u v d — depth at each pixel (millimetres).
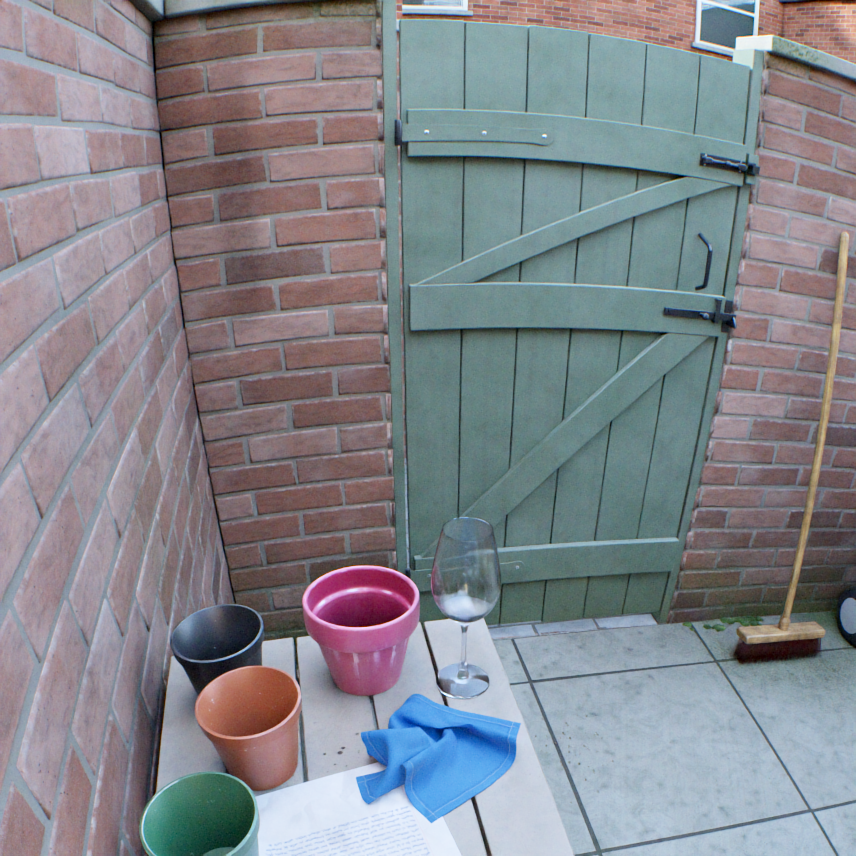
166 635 1052
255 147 1084
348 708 914
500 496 1818
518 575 2016
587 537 1984
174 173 1086
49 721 552
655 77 1051
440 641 1005
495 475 1791
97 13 523
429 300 1400
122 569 822
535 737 1924
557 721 1966
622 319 1492
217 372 1446
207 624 901
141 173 900
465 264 1349
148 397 1012
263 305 1355
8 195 428
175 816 709
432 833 782
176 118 994
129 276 862
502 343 1524
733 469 1875
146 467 989
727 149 1172
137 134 844
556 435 1710
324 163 1139
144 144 902
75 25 472
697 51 5924
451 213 1271
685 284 1453
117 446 825
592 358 1582
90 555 702
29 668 524
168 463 1156
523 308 1445
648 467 1841
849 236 1356
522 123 1113
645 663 2137
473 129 1112
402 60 989
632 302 1461
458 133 1116
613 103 1100
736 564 2140
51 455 585
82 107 563
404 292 1395
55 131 498
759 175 1235
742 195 1279
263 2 824
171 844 710
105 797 677
